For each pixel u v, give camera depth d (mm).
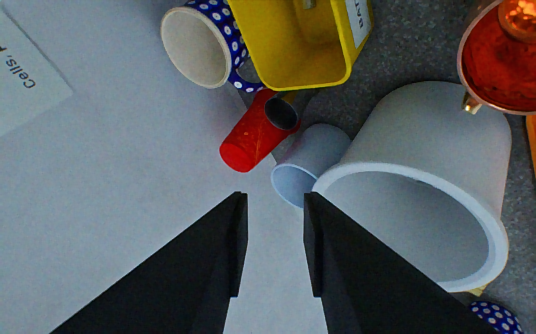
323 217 87
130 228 404
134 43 408
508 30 299
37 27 337
